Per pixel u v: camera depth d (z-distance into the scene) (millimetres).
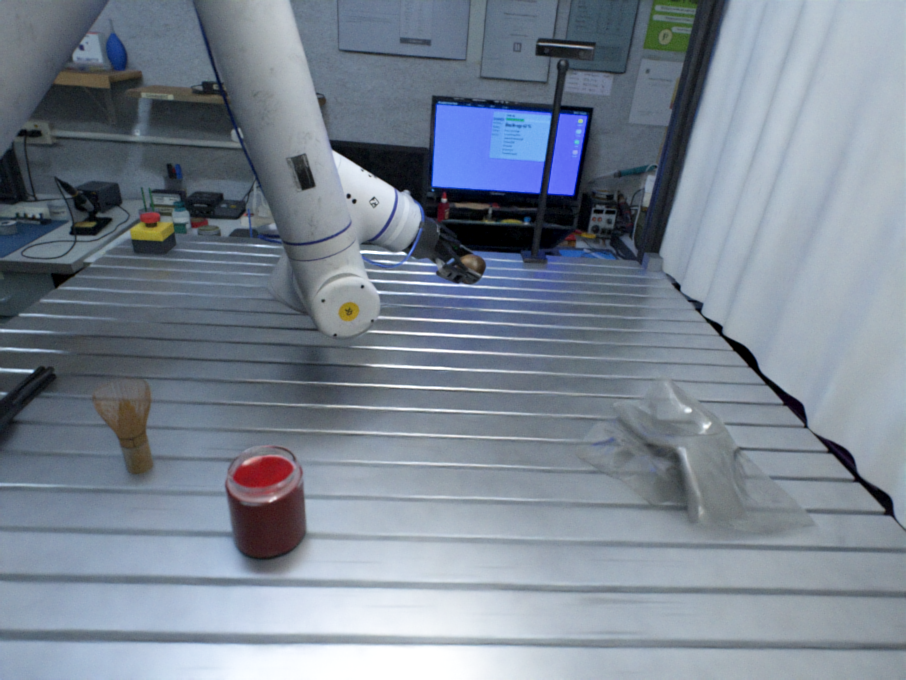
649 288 1321
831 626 565
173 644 498
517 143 1889
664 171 1340
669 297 1287
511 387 904
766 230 1018
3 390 798
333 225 735
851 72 849
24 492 638
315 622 527
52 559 564
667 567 613
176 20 1757
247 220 1835
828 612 579
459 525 643
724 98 1191
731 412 889
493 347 1015
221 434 750
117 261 1225
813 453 812
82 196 1639
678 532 659
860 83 833
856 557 646
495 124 1856
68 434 728
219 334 982
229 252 1321
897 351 746
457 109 1828
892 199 765
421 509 660
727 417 876
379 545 610
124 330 969
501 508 671
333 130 1935
